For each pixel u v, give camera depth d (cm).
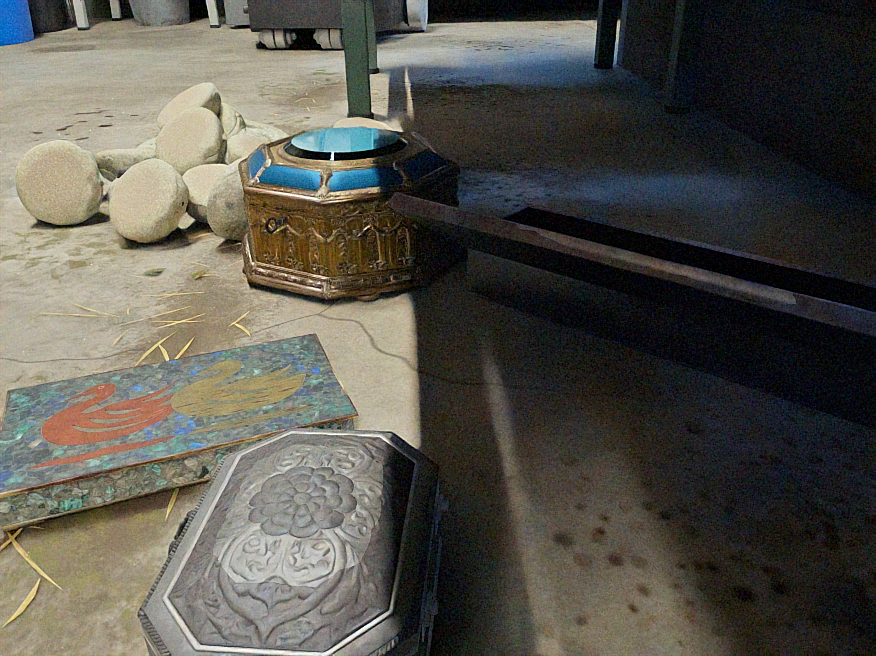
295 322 62.0
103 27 291.2
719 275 41.2
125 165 89.9
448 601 35.5
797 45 102.4
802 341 46.3
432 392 52.1
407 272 66.1
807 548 38.3
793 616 34.5
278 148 69.4
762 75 112.6
